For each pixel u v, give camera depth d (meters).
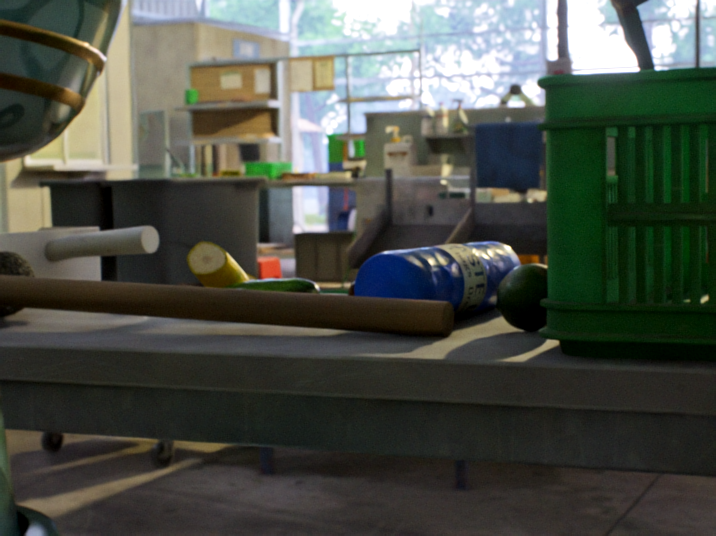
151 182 3.957
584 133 0.881
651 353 0.883
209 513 3.466
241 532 3.272
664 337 0.865
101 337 1.070
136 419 1.031
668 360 0.876
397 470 3.931
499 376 0.888
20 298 1.161
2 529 0.768
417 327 1.019
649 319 0.872
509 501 3.531
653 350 0.881
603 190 0.874
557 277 0.900
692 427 0.865
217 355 0.971
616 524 3.286
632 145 1.156
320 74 12.158
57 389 1.058
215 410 1.003
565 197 0.890
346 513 3.438
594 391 0.864
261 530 3.287
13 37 0.683
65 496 3.685
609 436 0.887
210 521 3.384
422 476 3.845
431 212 4.311
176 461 4.118
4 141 0.735
